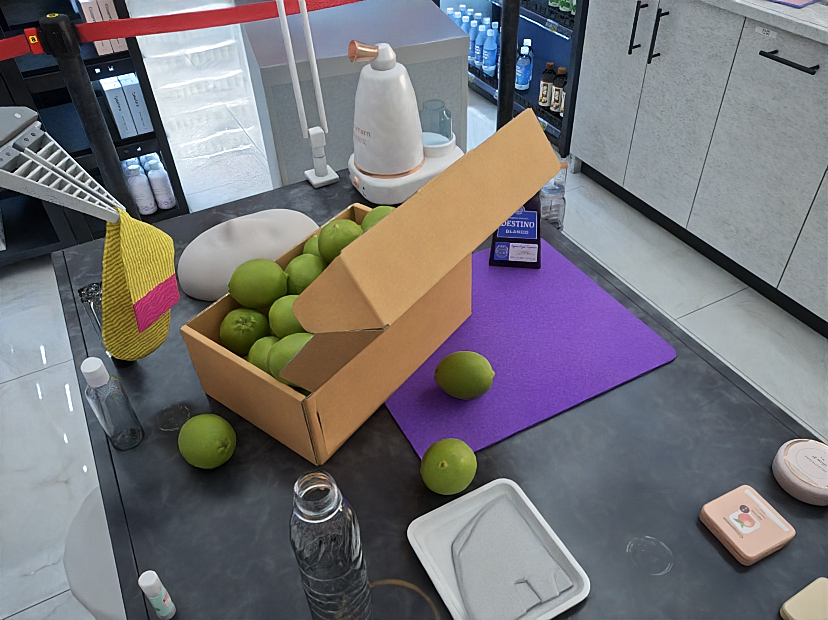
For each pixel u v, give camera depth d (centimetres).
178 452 80.4
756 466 75.9
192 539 71.8
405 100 109.8
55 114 250.6
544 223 113.0
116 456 80.3
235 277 81.3
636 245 249.0
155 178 248.1
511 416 82.0
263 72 182.7
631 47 226.7
